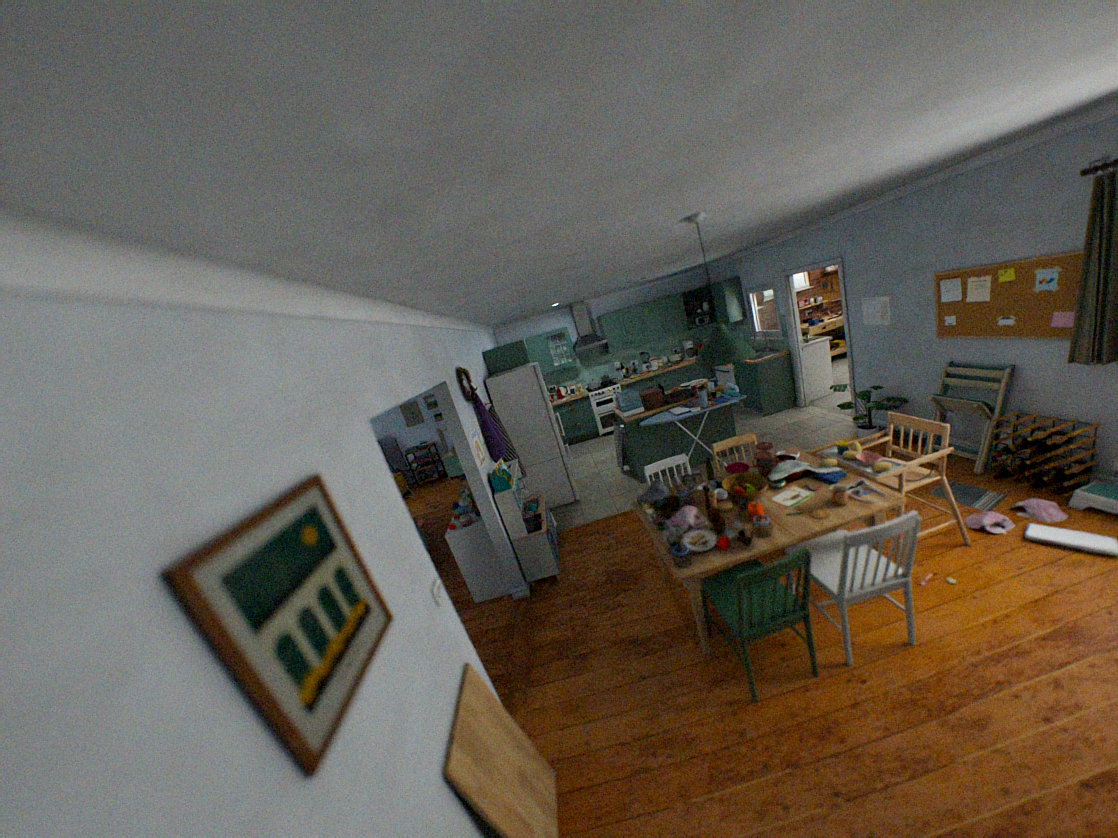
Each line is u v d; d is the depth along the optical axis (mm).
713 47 507
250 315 839
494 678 2184
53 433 424
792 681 1646
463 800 1055
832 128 987
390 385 1549
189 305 673
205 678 510
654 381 6080
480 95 479
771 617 1574
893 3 499
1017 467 2365
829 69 652
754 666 1779
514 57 427
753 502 2064
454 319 3077
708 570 1679
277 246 722
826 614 1733
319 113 417
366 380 1346
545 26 392
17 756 316
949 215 2447
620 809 1372
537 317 6294
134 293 569
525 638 2443
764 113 779
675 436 4081
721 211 1796
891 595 1887
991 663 1421
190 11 263
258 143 429
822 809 1186
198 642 518
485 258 1404
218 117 370
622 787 1445
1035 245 2037
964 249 2421
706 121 748
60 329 459
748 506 1902
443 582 3390
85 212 431
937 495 2472
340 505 977
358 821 677
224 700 525
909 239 2781
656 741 1583
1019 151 1971
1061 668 1314
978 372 2508
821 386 4910
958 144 1659
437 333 2585
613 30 426
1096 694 1203
